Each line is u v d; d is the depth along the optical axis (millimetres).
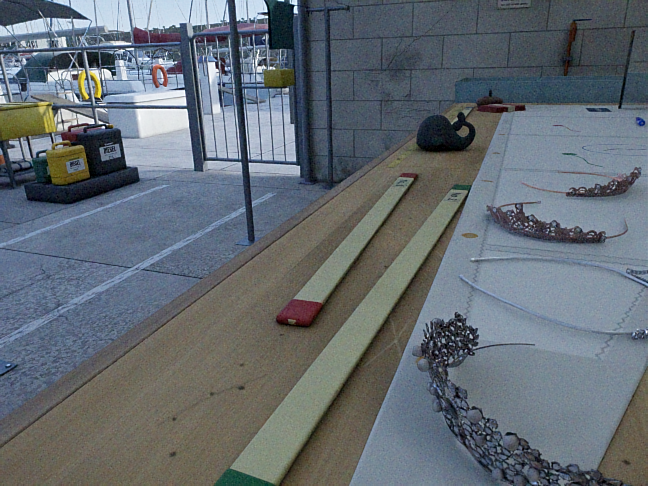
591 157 961
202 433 277
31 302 2227
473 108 1889
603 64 3235
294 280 466
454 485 239
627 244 527
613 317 384
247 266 501
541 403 292
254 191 4000
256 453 254
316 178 4257
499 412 285
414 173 844
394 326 382
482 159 974
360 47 3753
